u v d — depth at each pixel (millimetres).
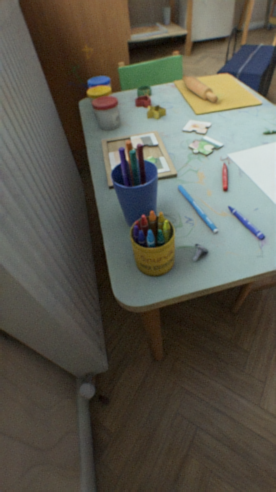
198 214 447
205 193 482
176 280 364
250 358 709
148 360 724
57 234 440
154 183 365
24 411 379
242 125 641
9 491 304
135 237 329
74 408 590
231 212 438
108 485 563
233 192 478
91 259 764
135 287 361
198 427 618
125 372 709
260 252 385
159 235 310
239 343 737
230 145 585
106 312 829
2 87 354
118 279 372
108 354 743
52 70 954
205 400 652
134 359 729
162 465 578
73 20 863
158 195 488
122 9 875
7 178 288
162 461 582
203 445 595
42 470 388
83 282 561
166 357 726
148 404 656
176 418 632
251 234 409
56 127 733
